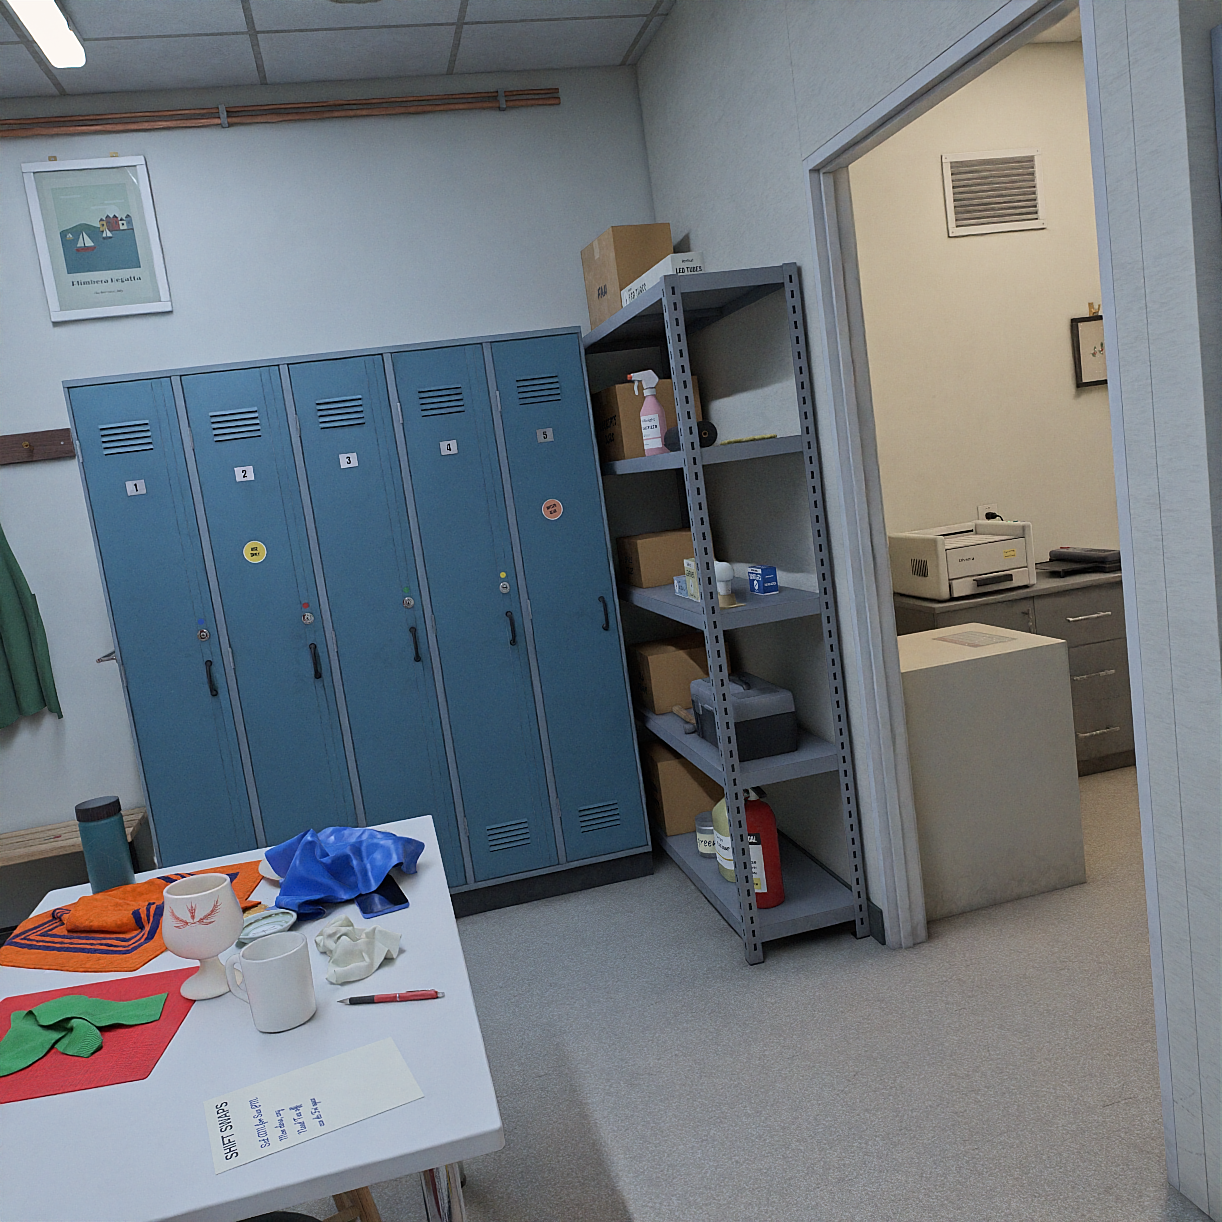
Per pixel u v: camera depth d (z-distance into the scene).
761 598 2.948
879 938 2.899
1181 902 1.735
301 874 1.717
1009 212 4.138
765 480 3.201
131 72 3.263
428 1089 1.150
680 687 3.610
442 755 3.382
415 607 3.319
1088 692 3.922
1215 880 1.652
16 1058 1.335
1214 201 1.496
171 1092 1.216
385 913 1.649
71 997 1.493
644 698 3.733
